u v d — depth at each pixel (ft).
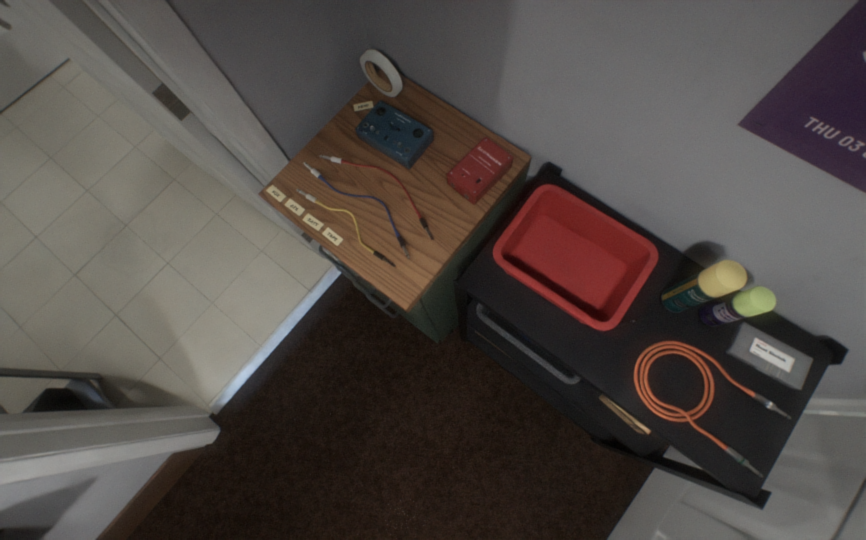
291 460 5.280
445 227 2.905
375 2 2.859
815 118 1.621
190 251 6.178
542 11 2.045
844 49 1.390
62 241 6.328
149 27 2.000
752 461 2.397
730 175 2.102
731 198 2.216
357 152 3.113
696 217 2.506
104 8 2.035
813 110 1.603
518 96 2.676
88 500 4.022
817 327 2.593
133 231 6.319
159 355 5.752
